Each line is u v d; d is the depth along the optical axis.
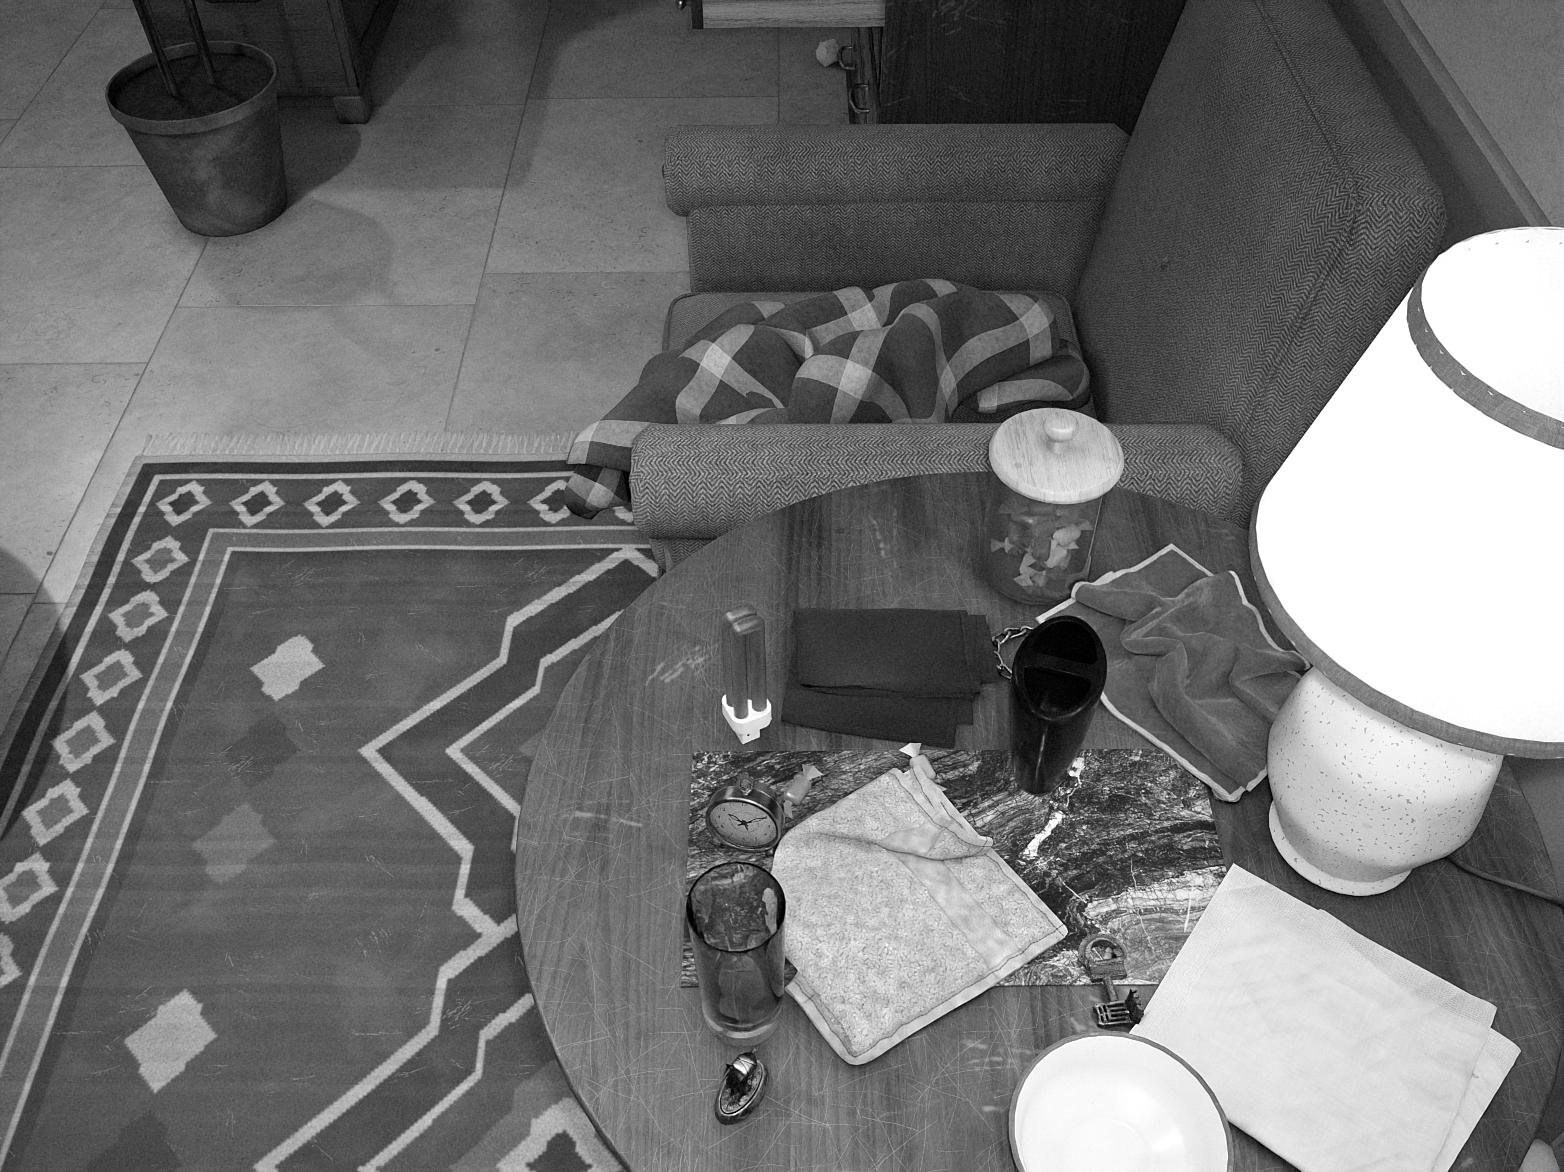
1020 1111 0.900
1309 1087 0.944
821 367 1.656
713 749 1.144
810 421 1.646
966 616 1.226
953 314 1.747
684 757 1.139
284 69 3.192
